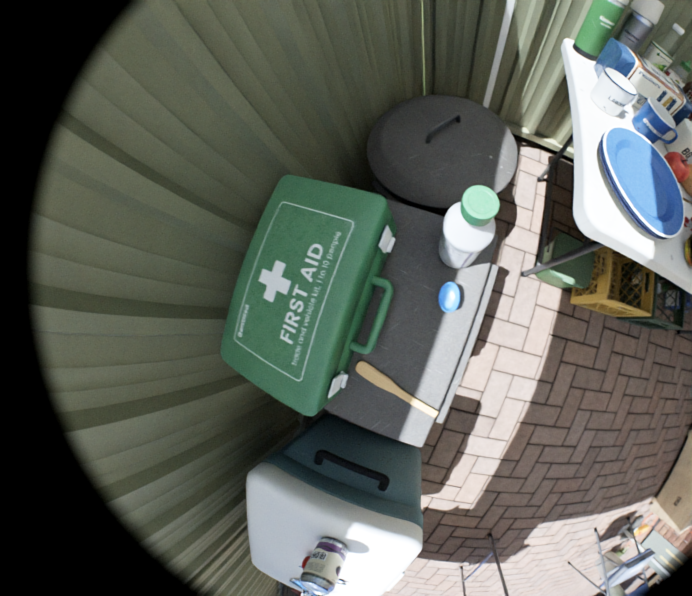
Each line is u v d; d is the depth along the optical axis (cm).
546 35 50.4
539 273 93.8
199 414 28.9
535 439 84.5
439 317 37.3
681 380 80.9
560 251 81.0
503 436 86.0
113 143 7.3
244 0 11.6
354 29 35.7
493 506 76.7
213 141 23.3
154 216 17.2
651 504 56.3
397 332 37.1
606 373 88.6
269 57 24.0
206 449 27.7
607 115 31.6
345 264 27.9
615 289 95.0
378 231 29.9
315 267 28.0
